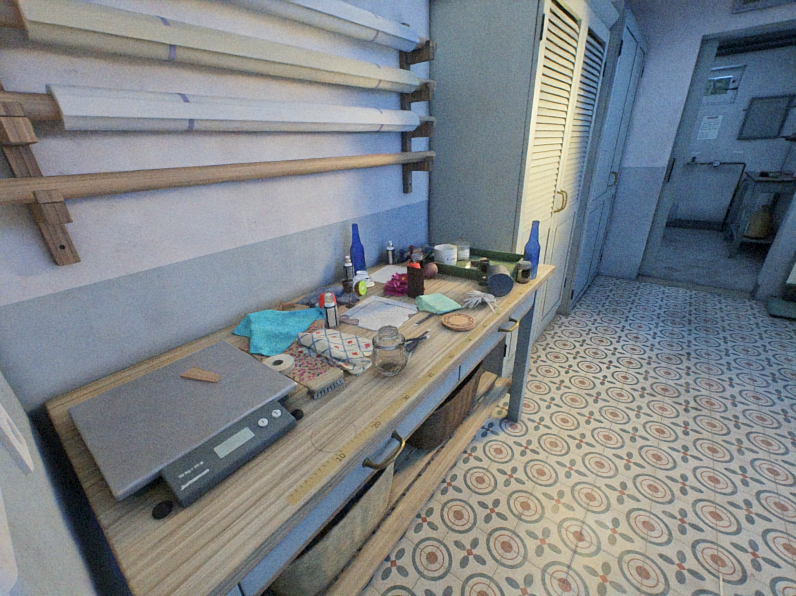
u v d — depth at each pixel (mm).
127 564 469
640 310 2929
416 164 1567
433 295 1207
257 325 1064
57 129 719
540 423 1811
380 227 1599
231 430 634
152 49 718
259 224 1123
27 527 322
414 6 1438
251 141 1040
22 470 428
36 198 616
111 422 662
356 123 1180
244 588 540
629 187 3283
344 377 833
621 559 1212
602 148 2410
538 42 1310
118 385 845
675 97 2876
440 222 1856
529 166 1526
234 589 514
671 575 1161
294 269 1274
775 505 1361
